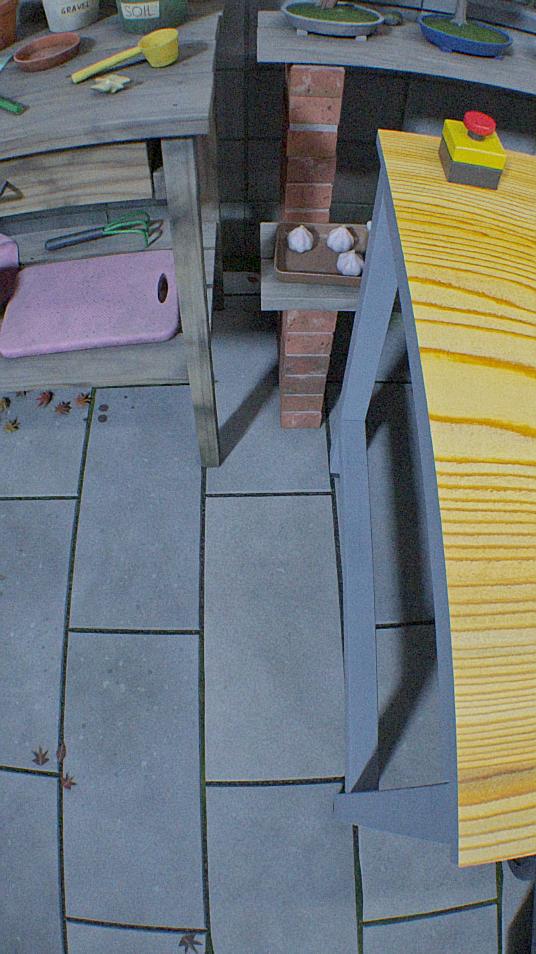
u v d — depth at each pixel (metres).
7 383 1.107
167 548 1.287
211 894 0.960
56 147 0.637
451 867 0.990
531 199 0.651
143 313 1.160
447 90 1.226
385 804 0.606
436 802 0.425
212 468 1.382
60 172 0.700
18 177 0.694
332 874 0.987
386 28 0.897
